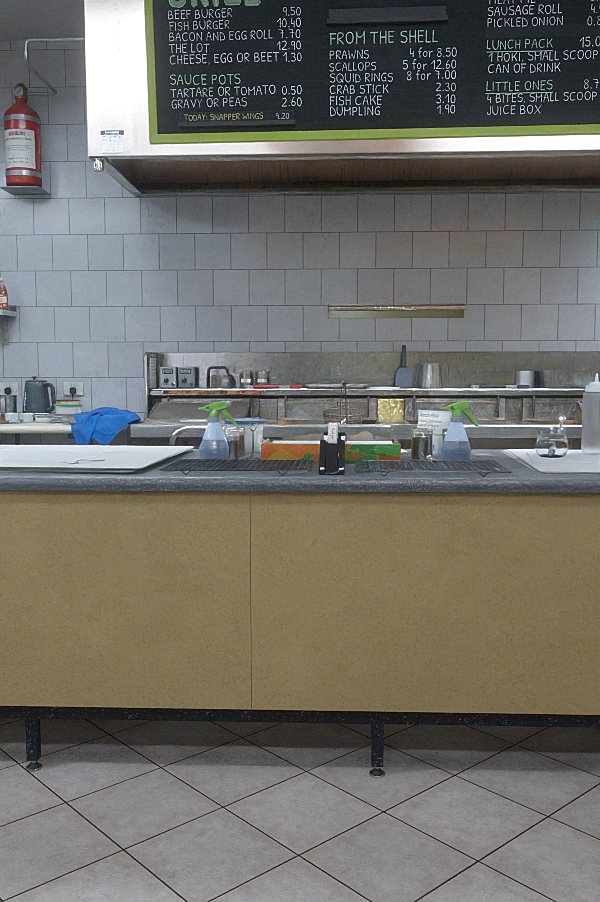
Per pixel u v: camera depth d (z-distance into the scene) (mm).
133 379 4882
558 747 2628
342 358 4801
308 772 2471
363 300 4782
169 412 4355
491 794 2339
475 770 2478
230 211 4767
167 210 4781
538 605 2323
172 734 2726
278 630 2361
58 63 4729
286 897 1884
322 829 2162
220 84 2970
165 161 4600
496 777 2435
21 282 4856
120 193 4783
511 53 2912
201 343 4845
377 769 2445
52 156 4780
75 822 2198
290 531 2333
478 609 2331
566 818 2213
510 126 2943
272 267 4787
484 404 4548
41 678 2404
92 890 1911
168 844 2096
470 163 4567
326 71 2948
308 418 4590
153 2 2934
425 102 2951
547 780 2417
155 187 4765
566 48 2902
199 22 2939
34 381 4672
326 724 2800
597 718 2392
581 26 2889
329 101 2964
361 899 1877
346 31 2923
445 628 2340
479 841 2106
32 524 2362
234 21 2933
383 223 4737
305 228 4758
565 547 2304
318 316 4802
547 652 2334
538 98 2933
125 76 3825
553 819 2211
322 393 4556
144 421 4175
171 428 4131
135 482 2310
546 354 4750
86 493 2347
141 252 4810
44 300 4860
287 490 2297
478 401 4548
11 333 4887
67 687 2404
